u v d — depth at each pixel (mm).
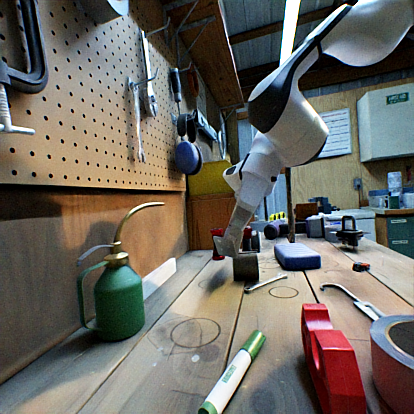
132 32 590
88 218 432
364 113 2546
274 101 405
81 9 421
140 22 635
